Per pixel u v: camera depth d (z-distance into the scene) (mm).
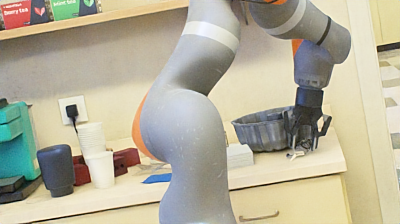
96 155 2589
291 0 2229
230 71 2854
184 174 1981
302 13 2283
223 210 2034
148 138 2015
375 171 2855
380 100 2819
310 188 2359
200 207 2002
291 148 2489
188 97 1999
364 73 2811
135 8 2650
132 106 2901
